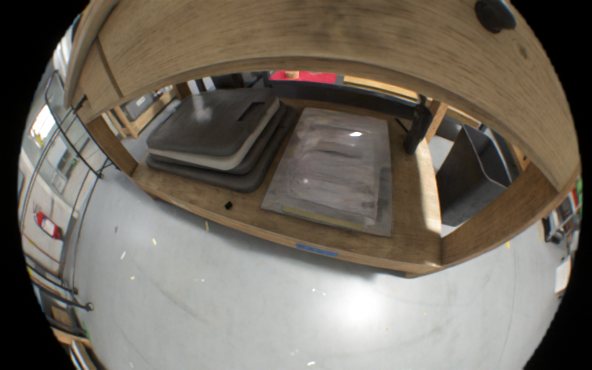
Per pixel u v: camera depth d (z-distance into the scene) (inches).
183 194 20.75
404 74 3.14
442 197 24.21
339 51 2.98
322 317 20.35
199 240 27.06
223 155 18.24
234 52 3.45
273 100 23.85
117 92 5.12
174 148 19.65
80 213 31.79
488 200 15.49
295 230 17.58
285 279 23.54
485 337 11.12
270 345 18.33
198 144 18.18
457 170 20.05
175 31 2.75
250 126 19.79
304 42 2.99
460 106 3.00
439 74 2.45
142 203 31.92
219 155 18.32
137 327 16.84
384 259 15.49
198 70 4.42
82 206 33.62
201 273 24.03
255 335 19.13
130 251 25.47
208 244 26.66
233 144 17.80
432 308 18.45
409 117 42.22
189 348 16.88
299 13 2.39
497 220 7.44
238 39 3.11
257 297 22.21
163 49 3.26
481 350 9.72
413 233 16.34
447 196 22.52
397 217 17.49
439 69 2.36
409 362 14.29
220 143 17.78
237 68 4.25
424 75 2.66
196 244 26.67
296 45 3.09
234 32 2.94
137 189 34.44
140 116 48.18
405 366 14.05
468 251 10.34
